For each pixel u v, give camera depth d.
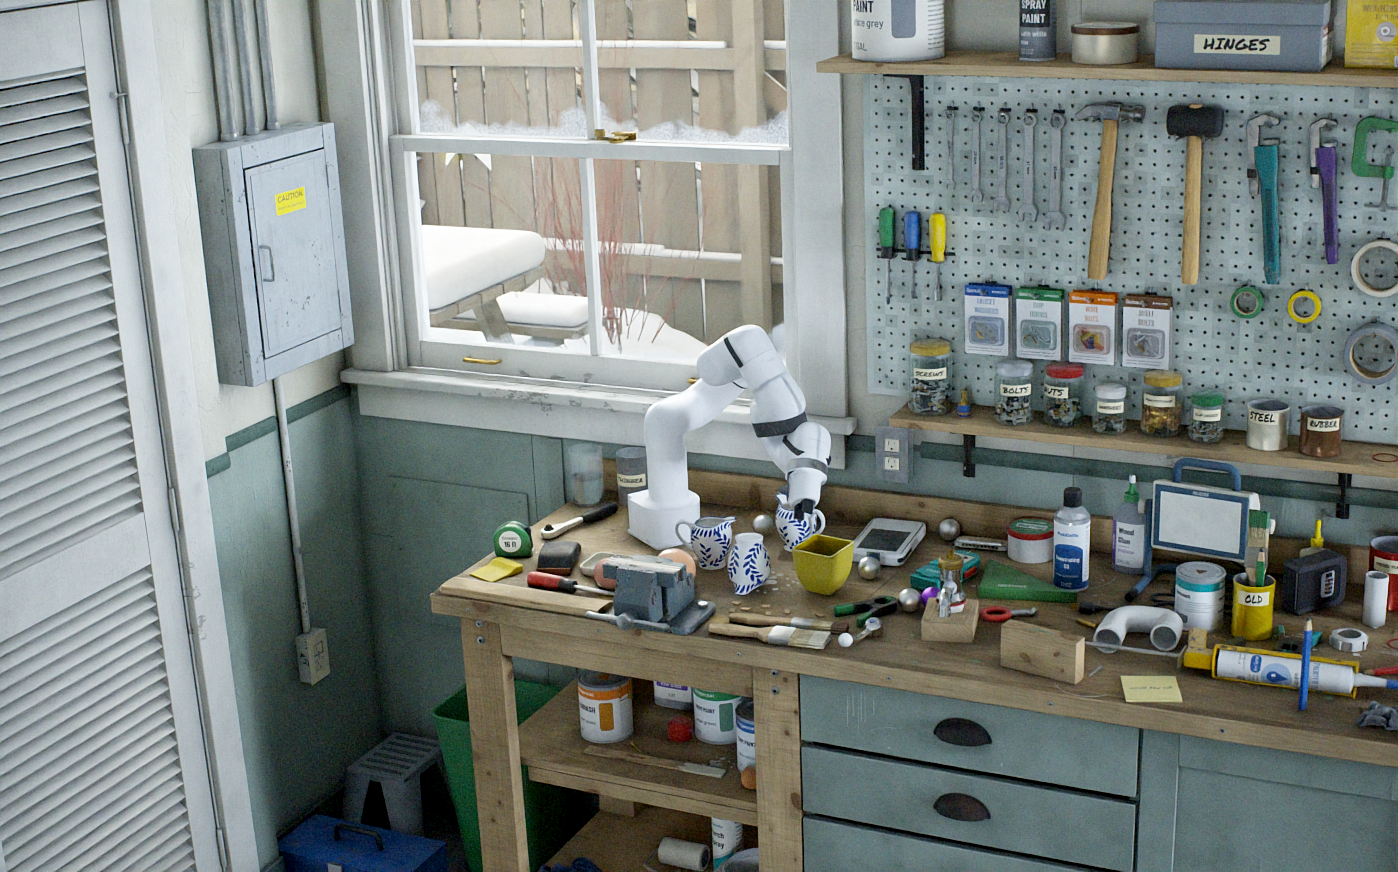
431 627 4.353
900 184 3.502
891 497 3.707
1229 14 2.966
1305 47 2.933
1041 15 3.155
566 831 4.339
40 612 3.331
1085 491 3.546
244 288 3.737
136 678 3.616
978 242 3.469
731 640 3.222
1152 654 3.037
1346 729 2.808
